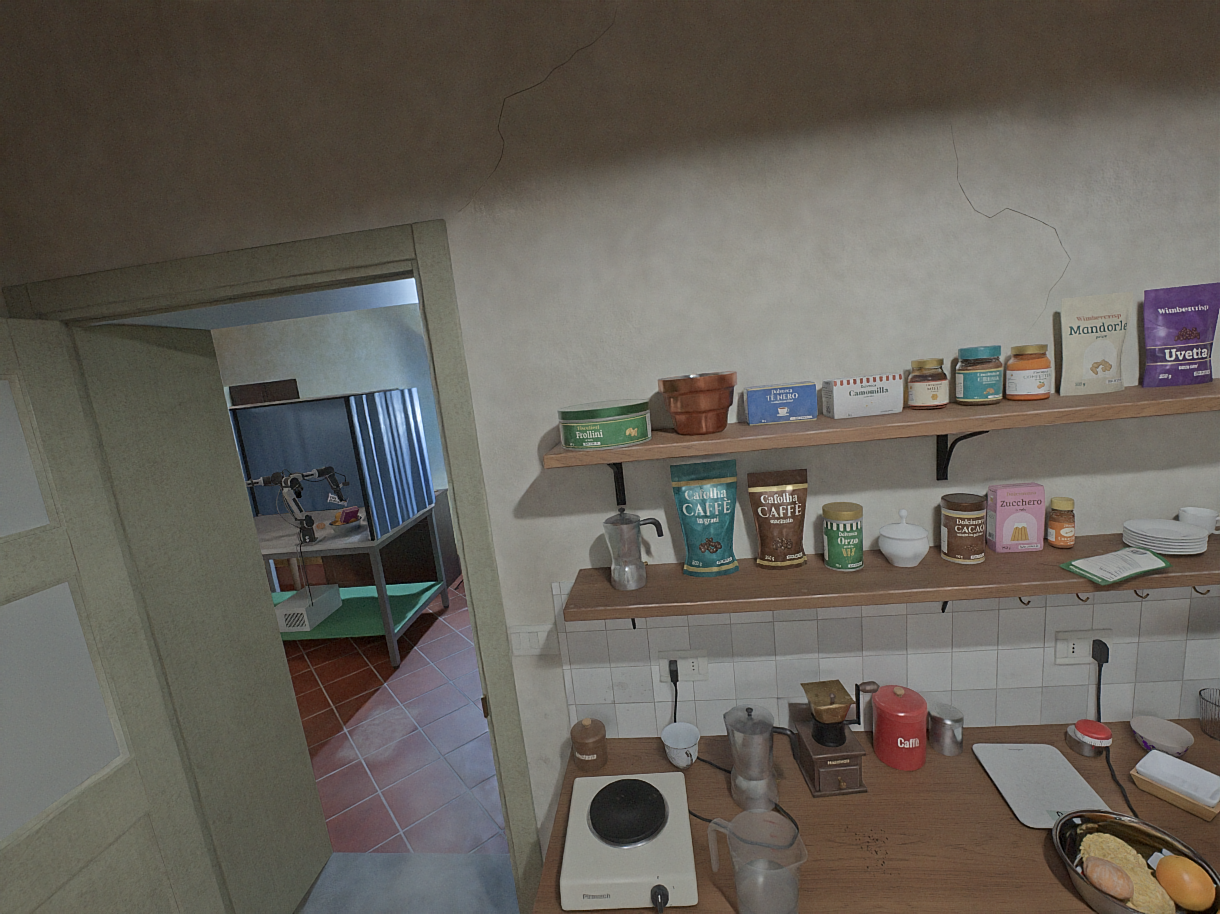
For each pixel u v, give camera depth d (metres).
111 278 1.278
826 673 1.286
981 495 1.186
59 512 1.287
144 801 1.421
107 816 1.329
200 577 1.701
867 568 1.132
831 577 1.109
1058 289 1.094
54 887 1.206
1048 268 1.089
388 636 3.526
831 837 1.034
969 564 1.097
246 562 1.889
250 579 1.900
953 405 1.103
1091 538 1.154
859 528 1.119
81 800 1.277
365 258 1.208
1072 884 0.894
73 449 1.326
